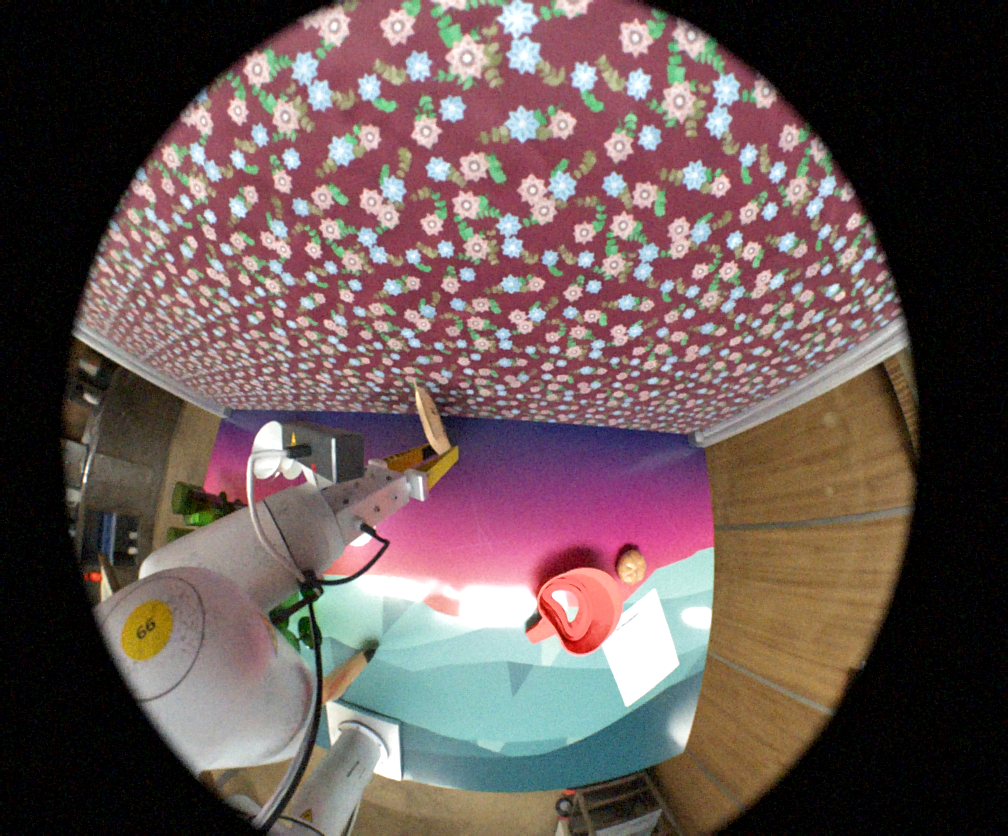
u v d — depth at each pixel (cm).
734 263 9.5
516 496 39.5
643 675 27.6
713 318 14.8
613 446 42.0
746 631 42.6
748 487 58.7
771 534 44.6
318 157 6.5
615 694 26.9
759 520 51.1
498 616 33.2
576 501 39.0
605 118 5.2
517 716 26.7
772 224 5.5
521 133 6.7
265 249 10.8
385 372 30.2
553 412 39.4
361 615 32.6
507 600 34.1
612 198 9.1
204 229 6.7
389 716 25.9
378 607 33.3
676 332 17.9
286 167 6.2
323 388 34.9
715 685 44.7
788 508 39.4
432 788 54.6
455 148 7.6
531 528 37.8
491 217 11.6
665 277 13.1
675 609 31.5
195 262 8.6
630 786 39.9
